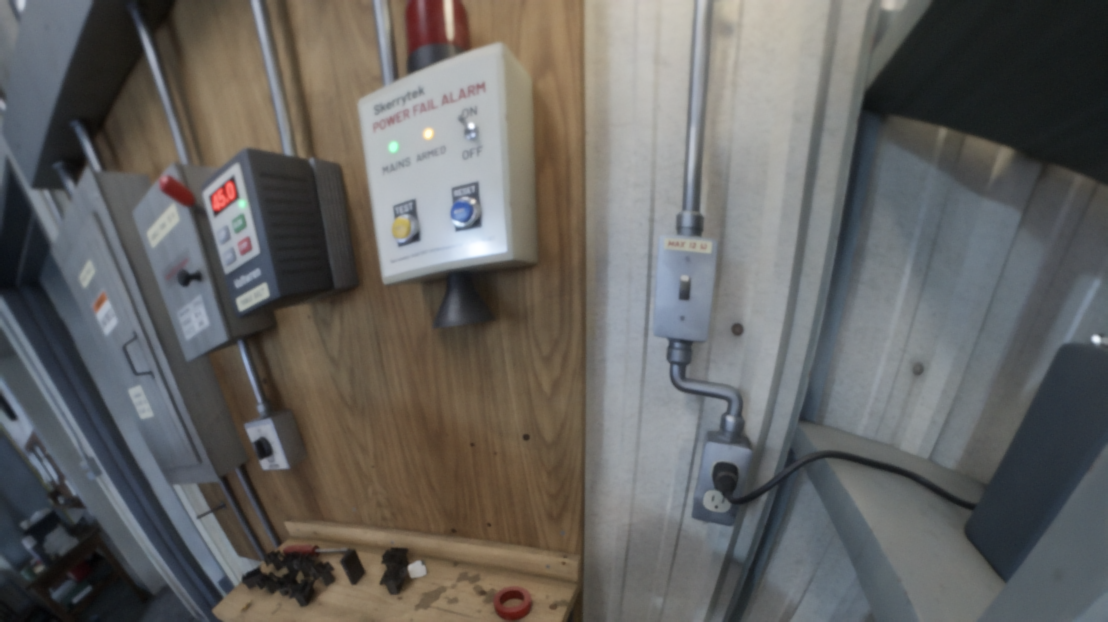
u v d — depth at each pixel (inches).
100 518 59.14
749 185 7.97
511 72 4.93
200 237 8.55
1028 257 5.04
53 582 49.90
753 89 5.16
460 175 7.63
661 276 10.22
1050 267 4.76
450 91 5.27
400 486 22.88
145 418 18.56
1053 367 3.56
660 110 6.58
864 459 9.77
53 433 40.44
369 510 25.33
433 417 18.58
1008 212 4.30
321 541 28.54
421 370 16.60
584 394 16.07
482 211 8.64
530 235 10.19
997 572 6.14
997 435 10.20
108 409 36.12
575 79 5.66
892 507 8.01
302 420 20.63
